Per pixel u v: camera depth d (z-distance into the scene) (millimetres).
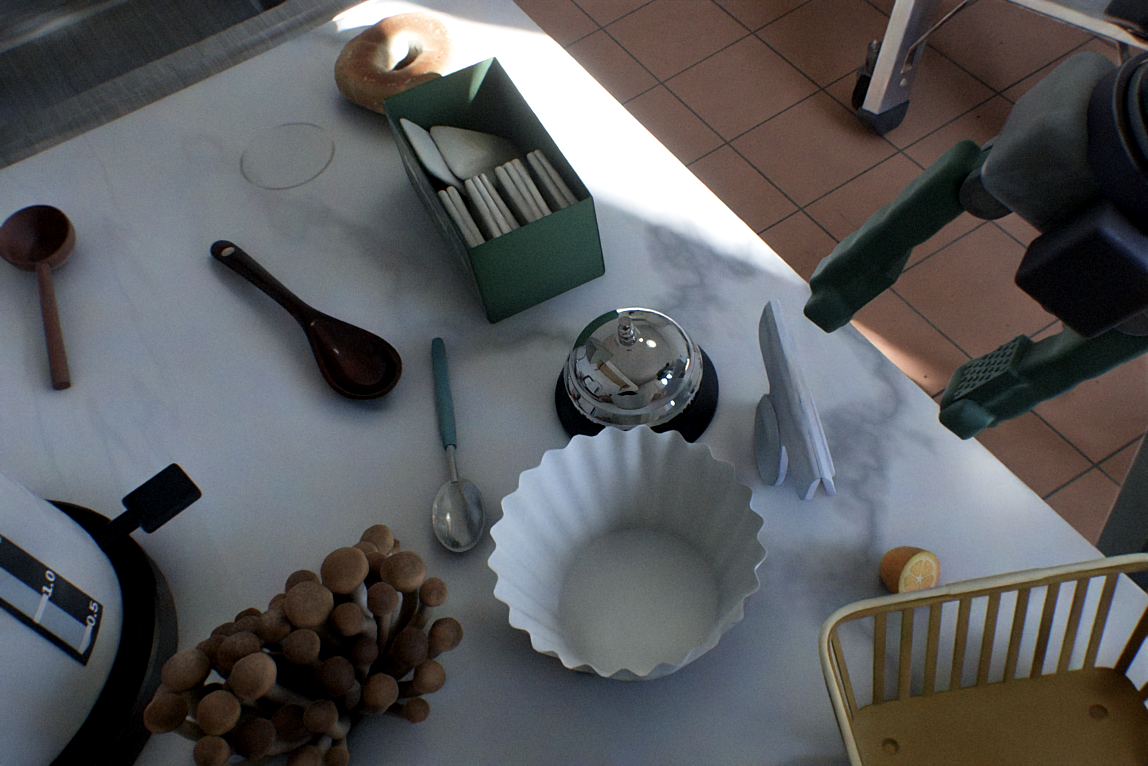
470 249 610
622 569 559
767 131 2024
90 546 544
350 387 636
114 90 819
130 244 734
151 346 683
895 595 447
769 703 514
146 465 634
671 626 539
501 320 660
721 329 636
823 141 1992
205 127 790
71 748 515
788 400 531
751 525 509
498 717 526
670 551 561
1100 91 368
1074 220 369
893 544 549
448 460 599
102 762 517
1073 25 1686
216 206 744
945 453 574
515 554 528
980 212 407
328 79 803
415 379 644
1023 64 2030
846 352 616
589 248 648
